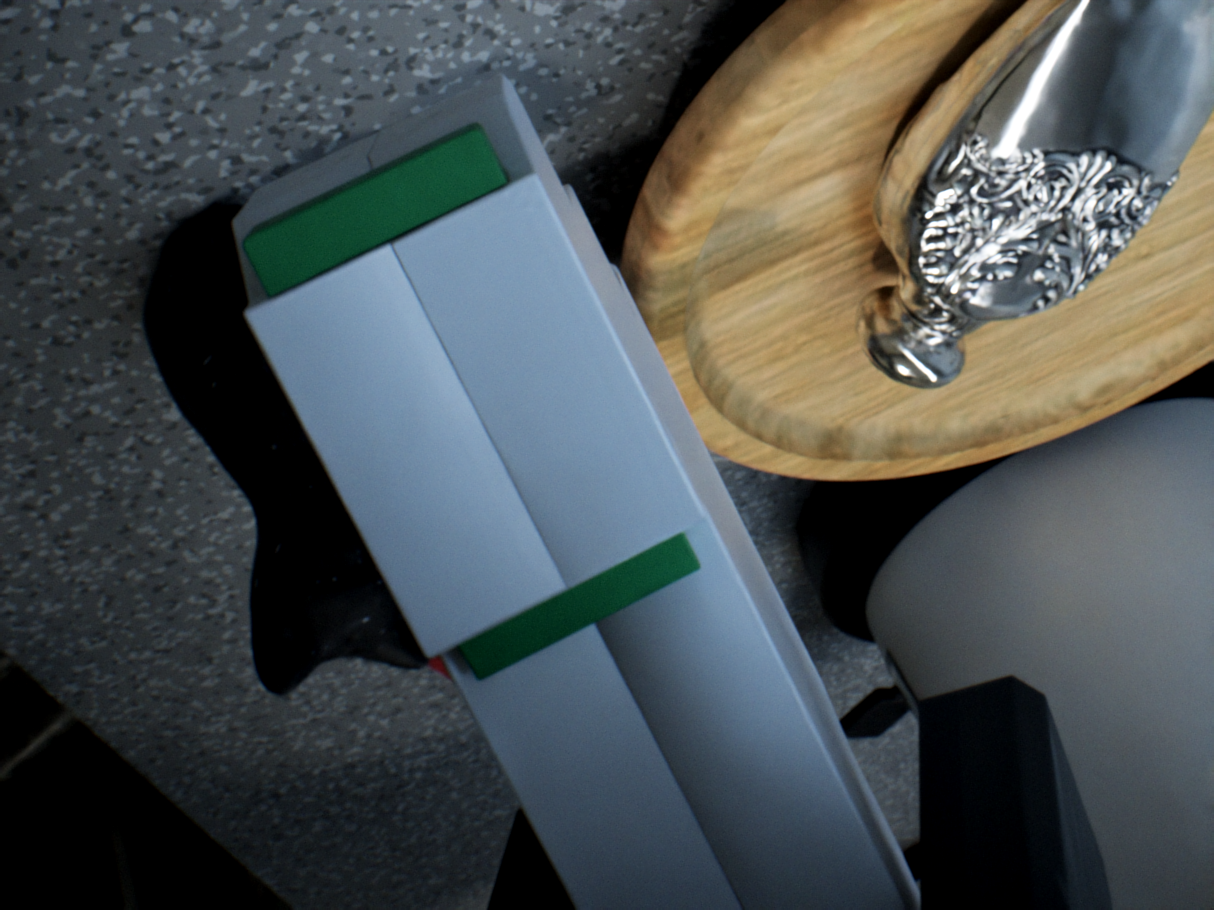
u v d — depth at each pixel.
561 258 0.117
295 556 0.430
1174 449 0.669
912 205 0.494
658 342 0.523
